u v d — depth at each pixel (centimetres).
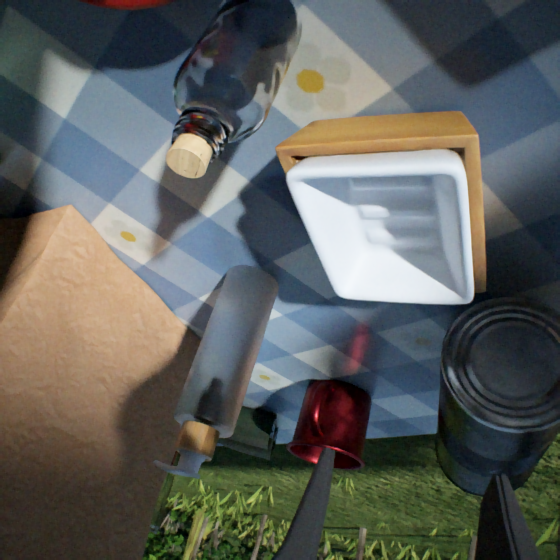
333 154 24.5
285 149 25.0
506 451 34.0
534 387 31.7
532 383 31.9
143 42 26.2
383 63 23.7
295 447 57.9
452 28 21.2
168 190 36.4
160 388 51.4
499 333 34.6
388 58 23.4
